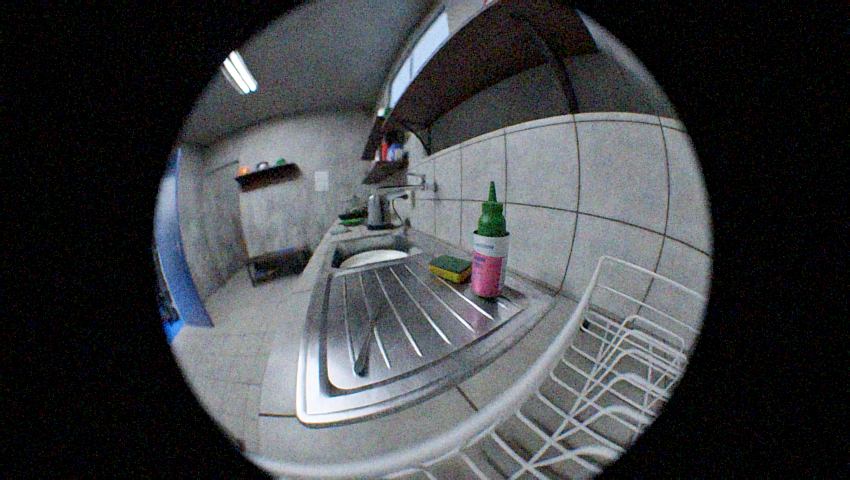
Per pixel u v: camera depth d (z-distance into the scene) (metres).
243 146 1.021
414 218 0.997
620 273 0.170
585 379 0.097
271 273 1.695
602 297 0.205
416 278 0.396
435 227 0.783
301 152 1.671
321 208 2.107
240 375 0.356
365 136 2.095
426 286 0.356
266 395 0.068
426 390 0.130
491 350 0.179
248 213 1.429
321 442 0.051
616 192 0.159
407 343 0.205
